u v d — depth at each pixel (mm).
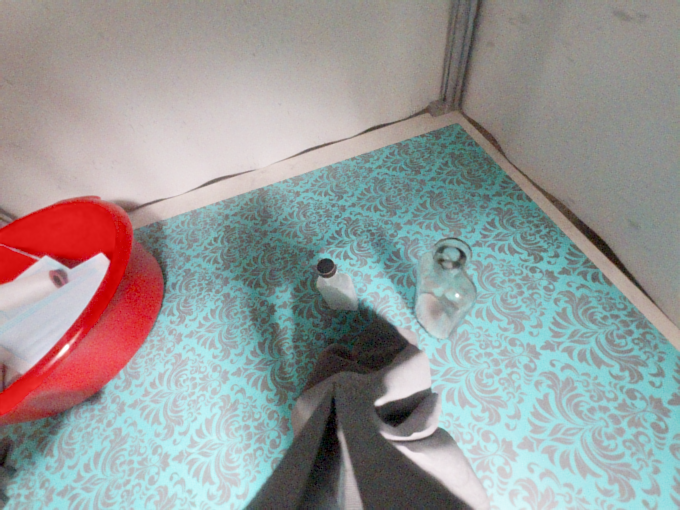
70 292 431
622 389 294
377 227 481
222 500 311
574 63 342
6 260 486
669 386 287
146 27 416
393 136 616
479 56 508
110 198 627
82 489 347
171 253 551
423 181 520
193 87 492
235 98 516
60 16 383
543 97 397
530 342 336
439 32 523
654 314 327
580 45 328
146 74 466
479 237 430
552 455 276
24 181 554
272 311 432
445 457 176
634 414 281
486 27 469
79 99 461
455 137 570
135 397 400
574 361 316
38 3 366
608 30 297
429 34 519
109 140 528
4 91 432
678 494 246
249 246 518
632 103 301
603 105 328
